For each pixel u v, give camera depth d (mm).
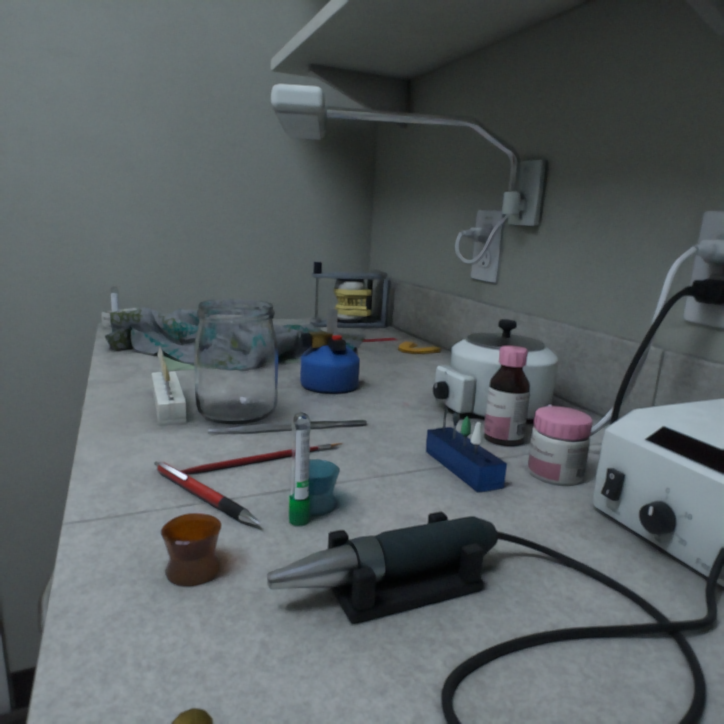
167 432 560
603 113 674
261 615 310
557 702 263
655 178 614
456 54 919
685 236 585
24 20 960
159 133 1086
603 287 688
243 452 522
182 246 1154
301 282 1277
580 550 390
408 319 1128
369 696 261
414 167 1108
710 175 557
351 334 1081
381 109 1095
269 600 323
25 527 1168
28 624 1221
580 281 722
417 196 1103
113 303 967
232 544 376
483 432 606
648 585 355
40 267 1062
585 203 708
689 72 571
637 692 271
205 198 1149
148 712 247
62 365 1119
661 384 601
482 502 451
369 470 498
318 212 1252
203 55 1083
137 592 324
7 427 1107
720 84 543
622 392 522
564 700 264
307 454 392
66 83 1006
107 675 265
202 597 322
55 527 1193
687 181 580
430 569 337
